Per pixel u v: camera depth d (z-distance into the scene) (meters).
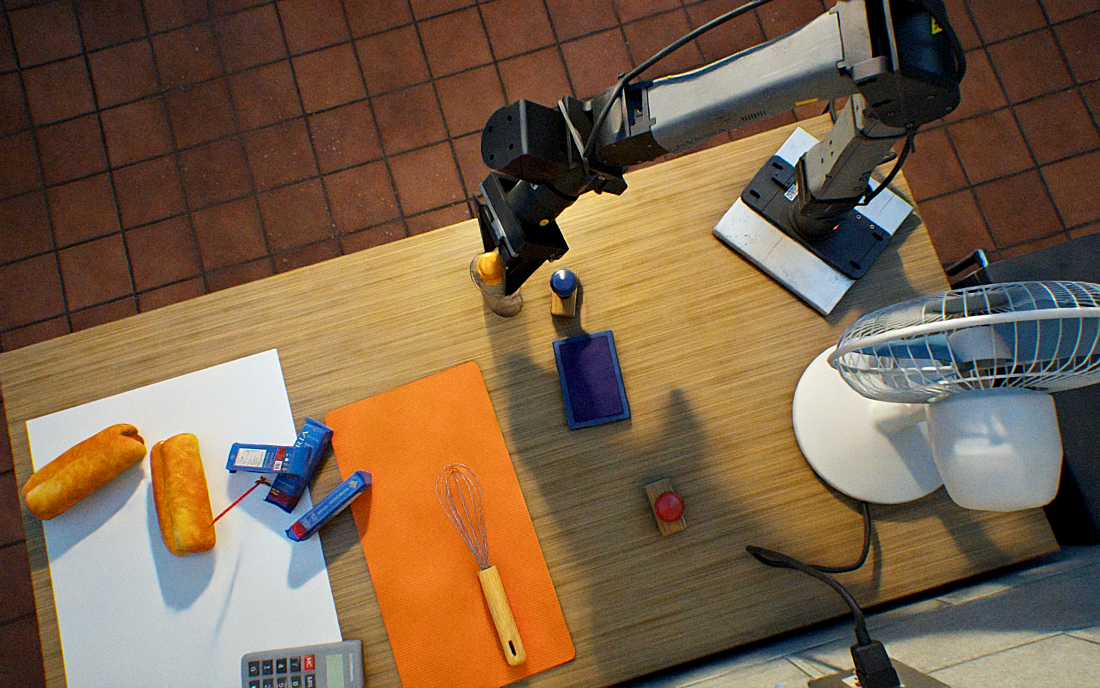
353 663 0.969
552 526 1.012
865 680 0.683
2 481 1.813
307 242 1.898
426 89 1.964
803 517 1.005
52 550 1.026
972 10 1.956
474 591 0.997
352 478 0.994
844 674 0.763
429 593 0.998
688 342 1.052
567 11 1.991
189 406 1.056
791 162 1.079
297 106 1.965
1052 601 0.832
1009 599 0.885
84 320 1.878
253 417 1.050
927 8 0.639
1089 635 0.704
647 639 0.983
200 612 1.006
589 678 0.977
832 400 1.004
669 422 1.033
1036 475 0.703
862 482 0.989
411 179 1.920
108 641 1.003
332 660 0.972
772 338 1.049
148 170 1.945
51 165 1.955
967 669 0.703
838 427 0.995
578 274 1.074
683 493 1.015
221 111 1.969
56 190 1.942
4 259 1.913
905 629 0.886
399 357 1.060
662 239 1.080
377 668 0.987
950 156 1.888
